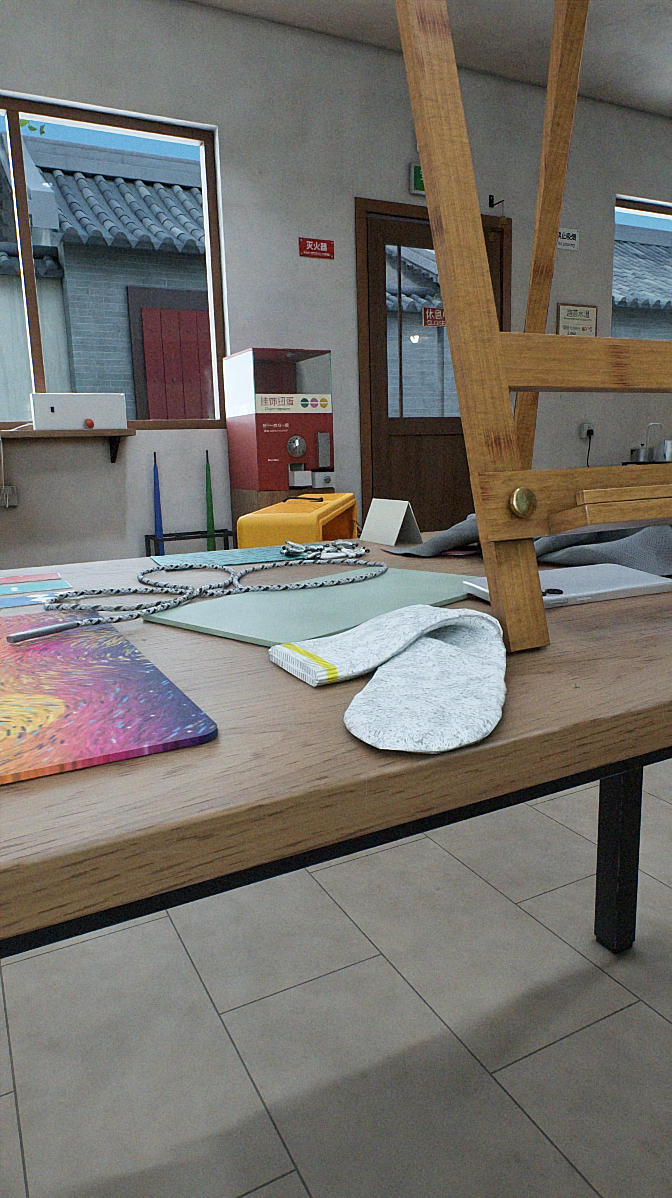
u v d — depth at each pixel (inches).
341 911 57.53
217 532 151.59
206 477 148.64
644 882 60.08
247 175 145.16
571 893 58.91
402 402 168.38
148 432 144.00
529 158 173.69
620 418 198.76
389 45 152.55
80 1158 37.87
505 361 18.39
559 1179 36.02
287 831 10.87
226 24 139.27
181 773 11.62
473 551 34.06
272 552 36.63
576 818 70.68
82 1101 41.23
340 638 17.97
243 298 148.41
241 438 144.00
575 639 18.86
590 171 182.15
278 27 143.61
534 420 26.49
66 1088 42.12
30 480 135.83
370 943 53.69
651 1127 38.60
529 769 12.87
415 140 160.03
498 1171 36.51
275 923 56.31
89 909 9.70
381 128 156.15
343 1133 38.81
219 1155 37.80
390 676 15.07
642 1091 40.76
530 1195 35.30
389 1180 36.23
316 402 141.65
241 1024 46.44
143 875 9.97
